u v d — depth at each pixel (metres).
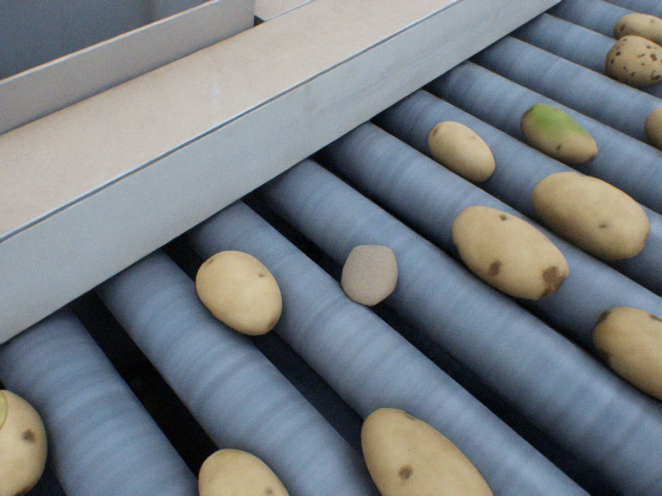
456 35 0.489
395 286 0.369
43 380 0.307
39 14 0.454
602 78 0.517
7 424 0.270
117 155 0.317
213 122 0.339
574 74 0.525
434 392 0.301
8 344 0.324
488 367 0.332
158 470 0.278
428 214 0.419
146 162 0.314
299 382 0.520
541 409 0.314
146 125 0.337
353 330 0.328
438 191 0.416
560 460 0.482
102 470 0.273
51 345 0.322
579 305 0.355
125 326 0.355
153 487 0.269
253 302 0.320
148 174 0.320
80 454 0.280
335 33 0.416
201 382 0.310
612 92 0.505
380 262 0.352
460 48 0.509
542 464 0.279
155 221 0.348
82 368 0.315
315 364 0.339
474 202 0.404
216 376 0.308
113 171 0.308
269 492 0.252
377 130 0.464
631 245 0.356
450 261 0.370
